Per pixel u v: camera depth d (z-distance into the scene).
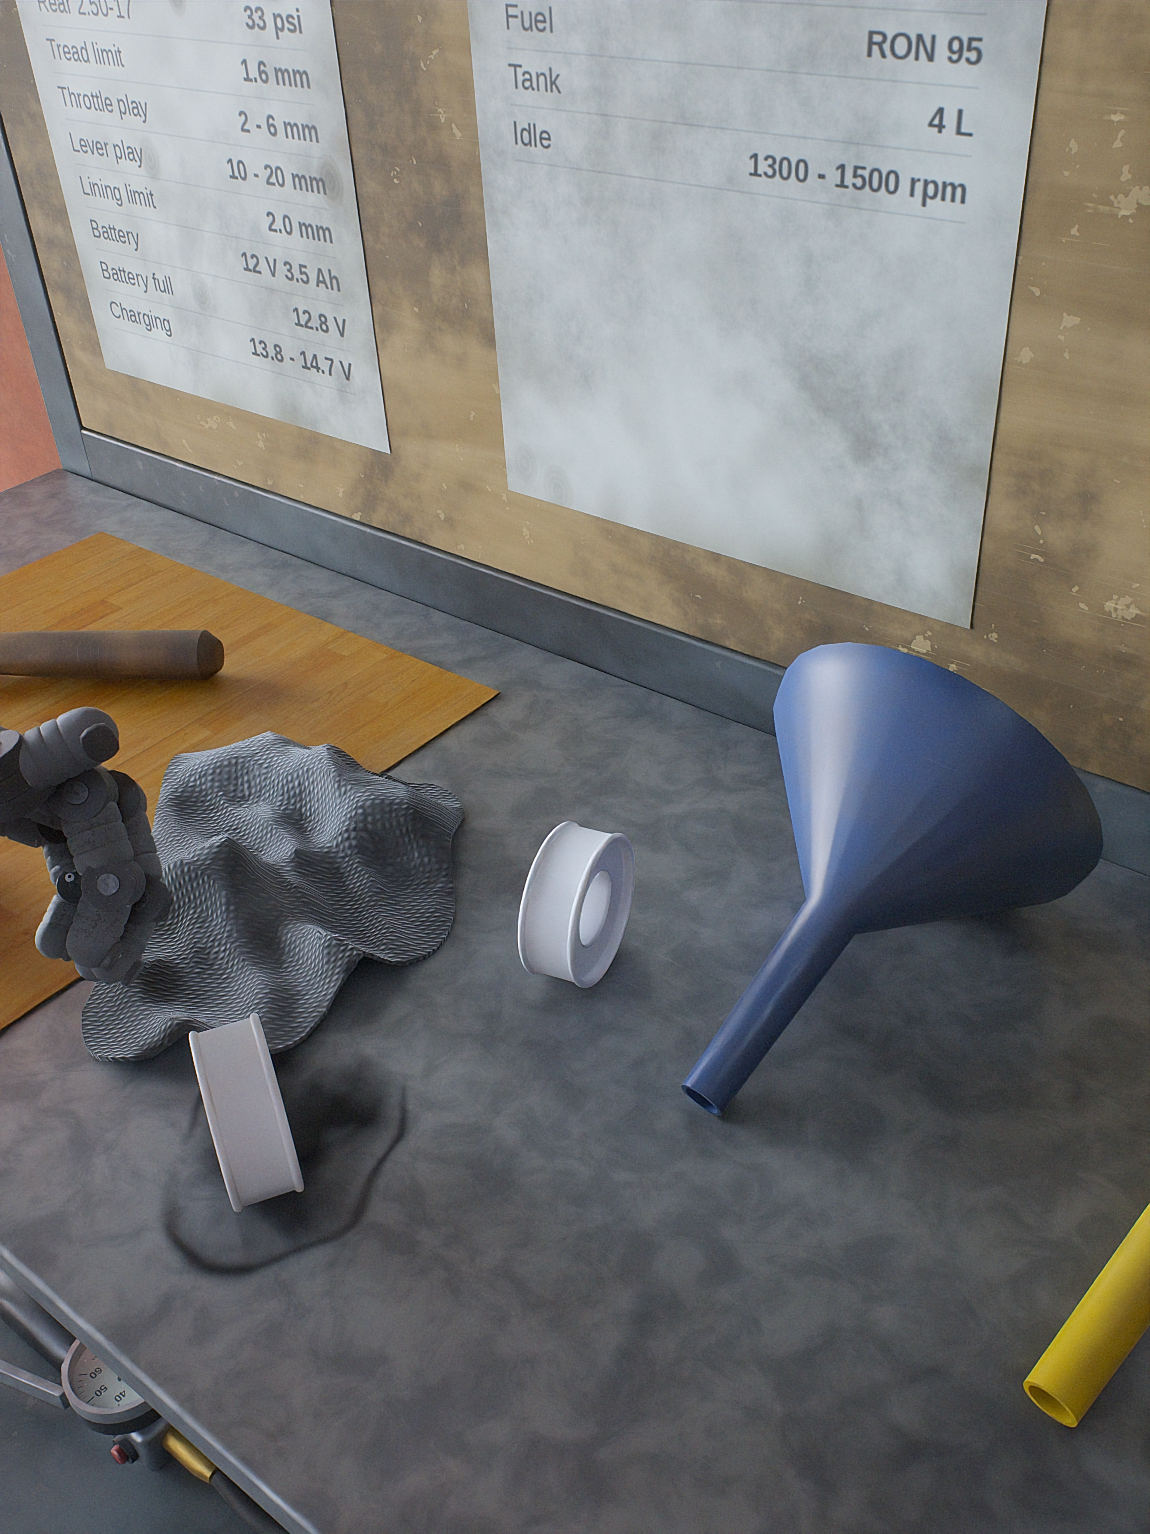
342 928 0.485
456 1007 0.456
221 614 0.674
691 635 0.580
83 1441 0.768
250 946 0.472
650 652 0.595
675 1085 0.425
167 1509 0.735
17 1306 0.801
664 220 0.491
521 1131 0.414
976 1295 0.364
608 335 0.530
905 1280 0.368
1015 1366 0.348
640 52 0.465
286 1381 0.354
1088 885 0.489
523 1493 0.328
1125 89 0.380
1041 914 0.479
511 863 0.514
